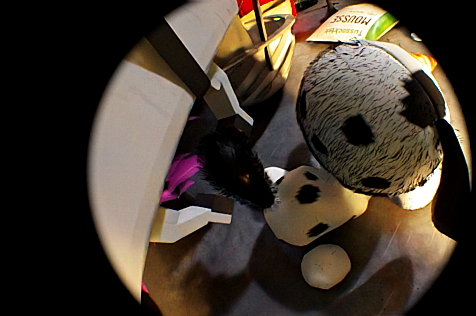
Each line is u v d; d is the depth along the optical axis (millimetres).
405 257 152
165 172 60
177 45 58
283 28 241
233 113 103
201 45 71
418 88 74
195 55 68
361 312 144
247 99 332
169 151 61
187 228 73
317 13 584
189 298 221
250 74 265
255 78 278
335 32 372
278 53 261
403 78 72
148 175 54
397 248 159
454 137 70
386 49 81
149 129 54
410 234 160
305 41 478
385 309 136
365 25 327
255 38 435
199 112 514
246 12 624
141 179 52
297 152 275
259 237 228
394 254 158
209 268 234
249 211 256
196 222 78
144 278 273
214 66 87
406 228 164
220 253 239
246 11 618
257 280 200
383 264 158
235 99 101
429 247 146
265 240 222
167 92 59
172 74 60
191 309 211
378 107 81
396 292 140
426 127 77
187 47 65
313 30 502
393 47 81
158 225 62
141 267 50
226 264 227
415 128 78
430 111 75
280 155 287
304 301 169
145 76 52
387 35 343
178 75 61
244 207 263
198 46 69
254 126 358
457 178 78
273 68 263
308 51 436
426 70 82
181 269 252
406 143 81
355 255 173
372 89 81
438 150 82
